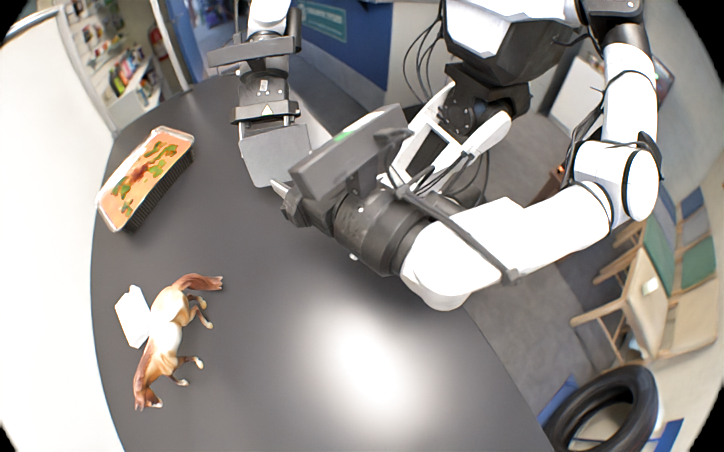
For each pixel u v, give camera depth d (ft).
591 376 2.734
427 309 1.273
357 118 5.924
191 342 1.166
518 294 3.701
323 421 0.999
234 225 1.540
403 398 1.051
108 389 0.915
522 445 0.832
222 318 1.246
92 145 1.730
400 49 4.217
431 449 0.903
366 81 5.436
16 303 0.375
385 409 1.027
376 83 5.145
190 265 1.400
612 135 0.556
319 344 1.194
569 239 0.615
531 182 4.956
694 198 1.781
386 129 0.670
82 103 1.463
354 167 0.678
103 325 1.142
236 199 1.644
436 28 4.030
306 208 0.961
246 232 1.514
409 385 1.083
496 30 0.882
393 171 2.080
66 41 0.749
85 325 1.045
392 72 4.652
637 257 2.313
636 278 2.079
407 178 2.104
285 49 0.875
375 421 0.997
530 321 3.450
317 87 6.802
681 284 1.519
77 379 0.702
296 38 1.159
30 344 0.396
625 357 2.473
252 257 1.430
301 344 1.192
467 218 0.650
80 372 0.766
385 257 0.781
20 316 0.383
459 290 0.596
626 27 0.269
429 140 1.918
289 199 0.974
